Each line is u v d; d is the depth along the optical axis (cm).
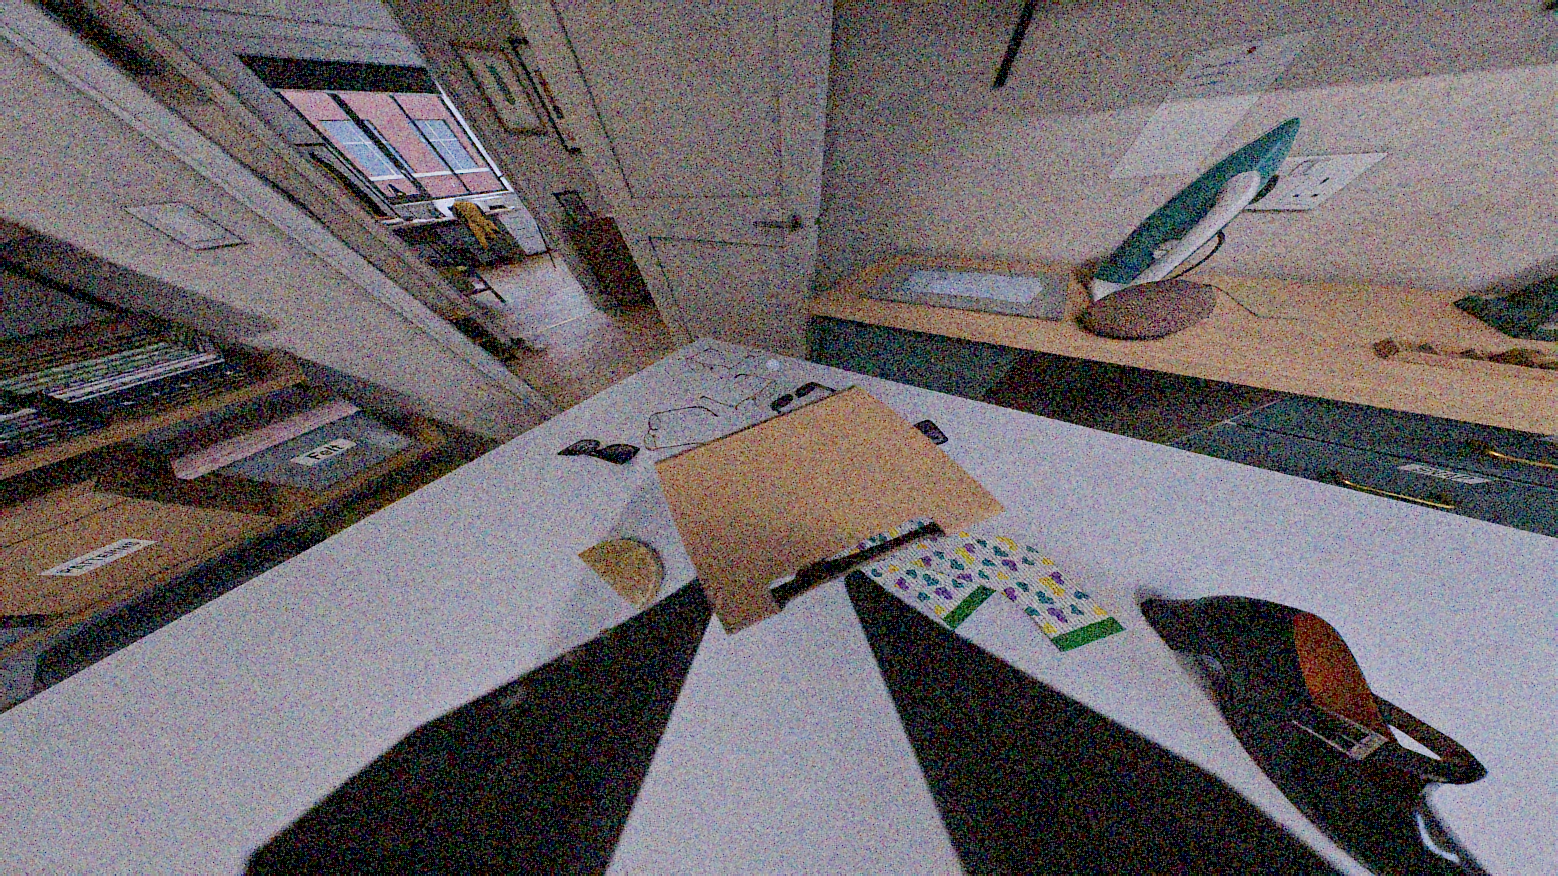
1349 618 31.2
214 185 61.4
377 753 28.8
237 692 33.2
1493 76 39.7
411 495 52.3
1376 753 20.2
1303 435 47.0
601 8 71.6
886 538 40.0
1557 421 32.7
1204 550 36.9
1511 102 40.3
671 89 77.7
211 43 276.4
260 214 65.4
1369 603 32.0
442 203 417.9
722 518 8.7
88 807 27.5
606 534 44.2
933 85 63.1
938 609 33.9
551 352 233.8
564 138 208.6
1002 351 59.7
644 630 6.1
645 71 77.5
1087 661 30.1
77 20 101.1
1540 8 36.0
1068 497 43.4
